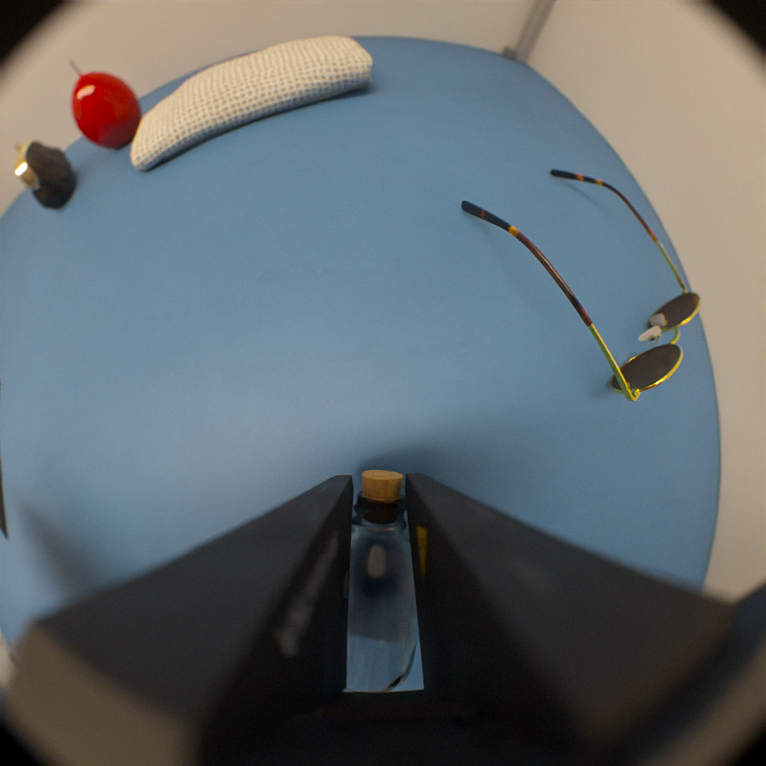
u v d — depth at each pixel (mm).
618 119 134
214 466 107
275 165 124
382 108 137
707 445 137
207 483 106
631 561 120
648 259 146
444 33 158
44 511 86
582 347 128
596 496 121
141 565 95
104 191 113
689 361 141
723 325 124
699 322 149
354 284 120
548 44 128
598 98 137
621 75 88
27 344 95
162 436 105
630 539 121
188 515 103
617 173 159
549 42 124
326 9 108
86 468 97
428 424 117
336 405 114
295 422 112
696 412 137
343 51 97
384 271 122
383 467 113
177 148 112
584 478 121
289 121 130
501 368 122
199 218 117
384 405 116
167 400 107
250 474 108
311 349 116
